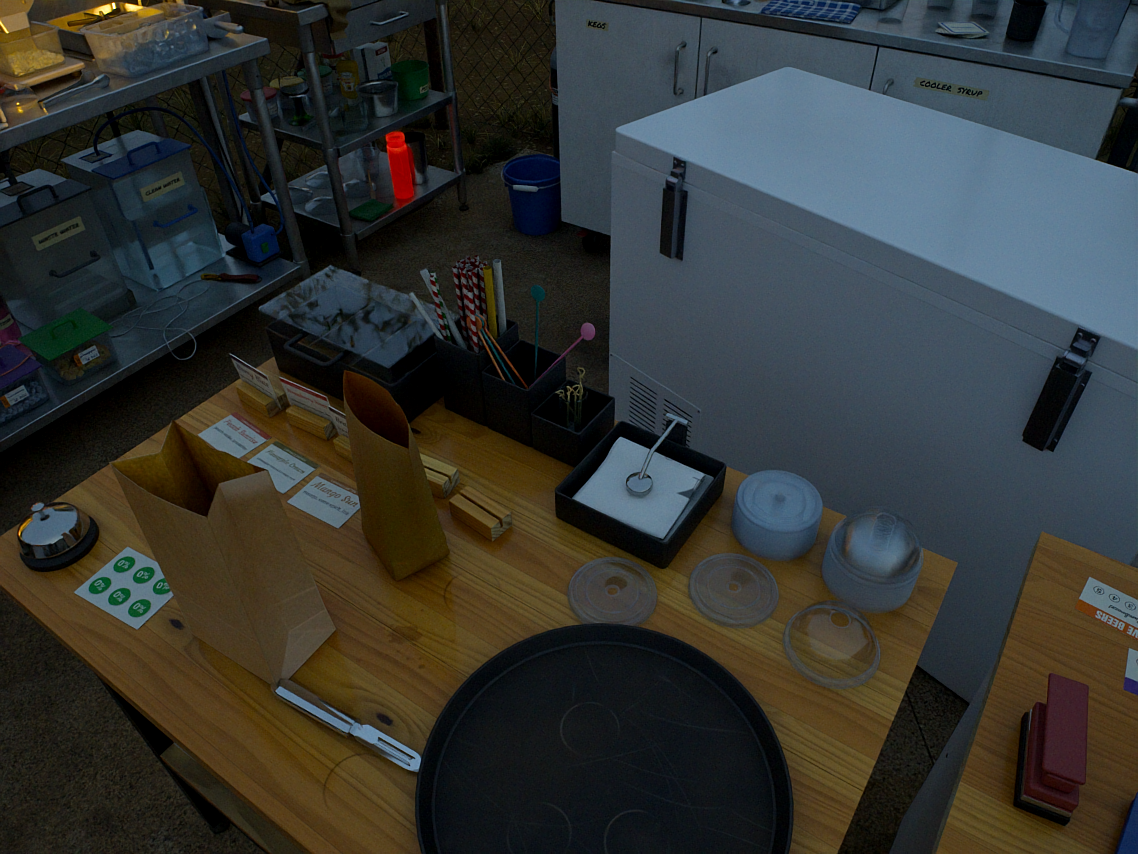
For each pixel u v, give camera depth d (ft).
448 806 2.347
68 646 2.833
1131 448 3.681
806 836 2.279
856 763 2.435
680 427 3.254
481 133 12.156
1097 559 2.990
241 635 2.539
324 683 2.675
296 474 3.410
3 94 6.140
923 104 6.508
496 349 3.454
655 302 5.844
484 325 3.360
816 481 5.396
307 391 3.487
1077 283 3.863
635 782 2.390
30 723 5.271
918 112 5.515
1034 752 2.323
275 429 3.633
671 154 5.073
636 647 2.738
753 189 4.702
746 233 4.895
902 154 4.998
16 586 2.994
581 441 3.311
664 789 2.372
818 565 3.002
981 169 4.825
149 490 2.424
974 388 4.176
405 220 10.429
